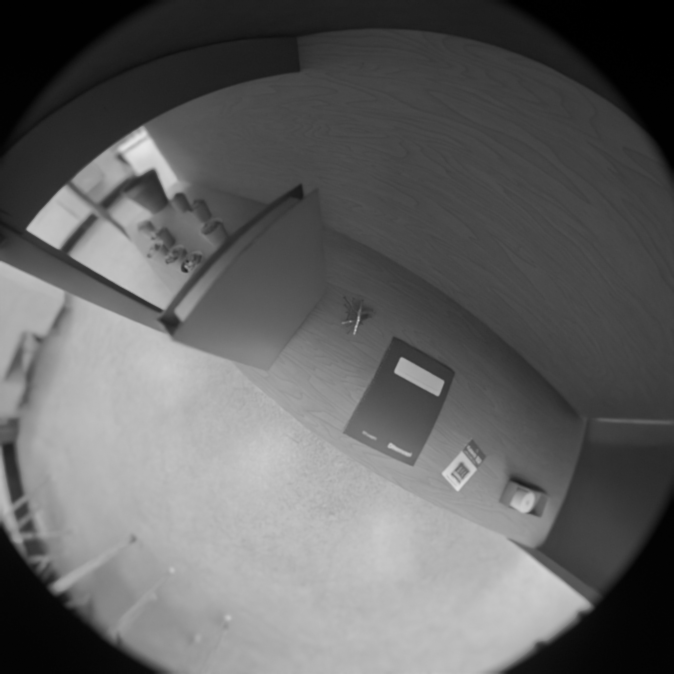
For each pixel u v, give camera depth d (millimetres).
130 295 213
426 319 457
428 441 365
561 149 82
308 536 466
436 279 459
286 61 132
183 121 346
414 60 96
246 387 648
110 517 405
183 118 333
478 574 335
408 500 501
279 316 336
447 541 421
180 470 536
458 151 178
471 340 435
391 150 242
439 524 454
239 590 355
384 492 518
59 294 724
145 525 425
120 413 600
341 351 438
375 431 374
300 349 442
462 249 330
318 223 262
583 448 305
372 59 113
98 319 786
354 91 169
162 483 509
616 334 147
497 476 315
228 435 592
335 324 459
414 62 98
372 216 419
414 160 236
